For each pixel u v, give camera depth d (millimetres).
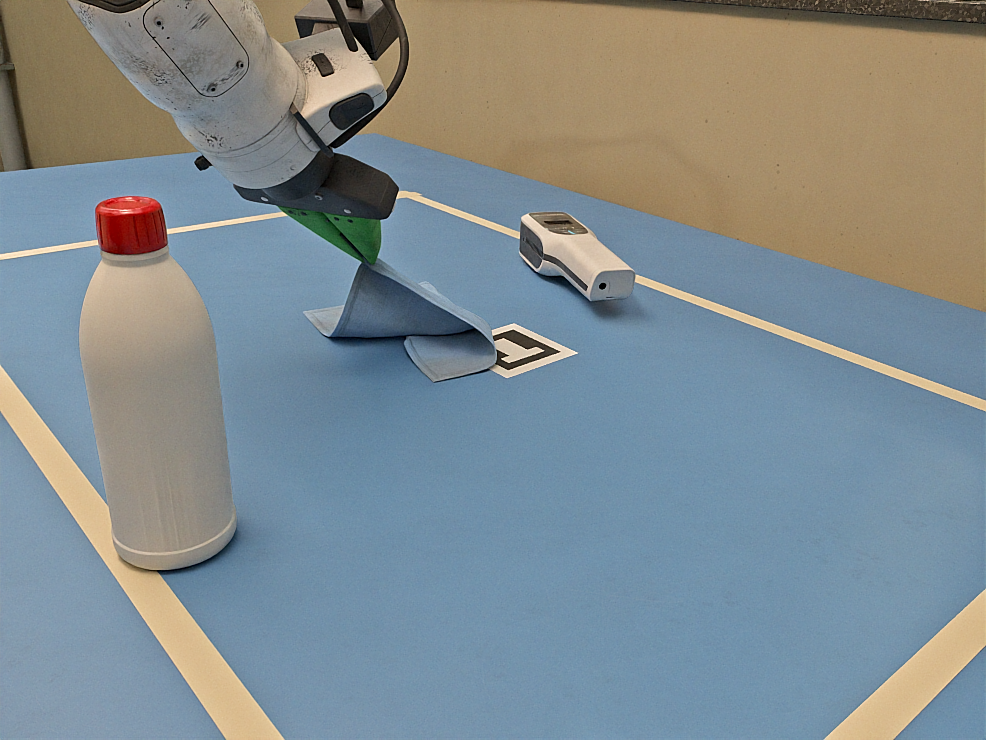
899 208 1042
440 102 1659
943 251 1016
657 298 932
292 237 1081
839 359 803
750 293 957
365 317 785
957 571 524
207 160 599
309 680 427
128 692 417
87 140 3398
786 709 422
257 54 516
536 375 749
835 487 604
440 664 440
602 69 1336
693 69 1211
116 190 1253
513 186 1365
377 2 665
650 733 406
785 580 511
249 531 534
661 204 1315
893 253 1061
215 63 494
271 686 423
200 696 416
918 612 490
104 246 431
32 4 3487
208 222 1126
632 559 523
